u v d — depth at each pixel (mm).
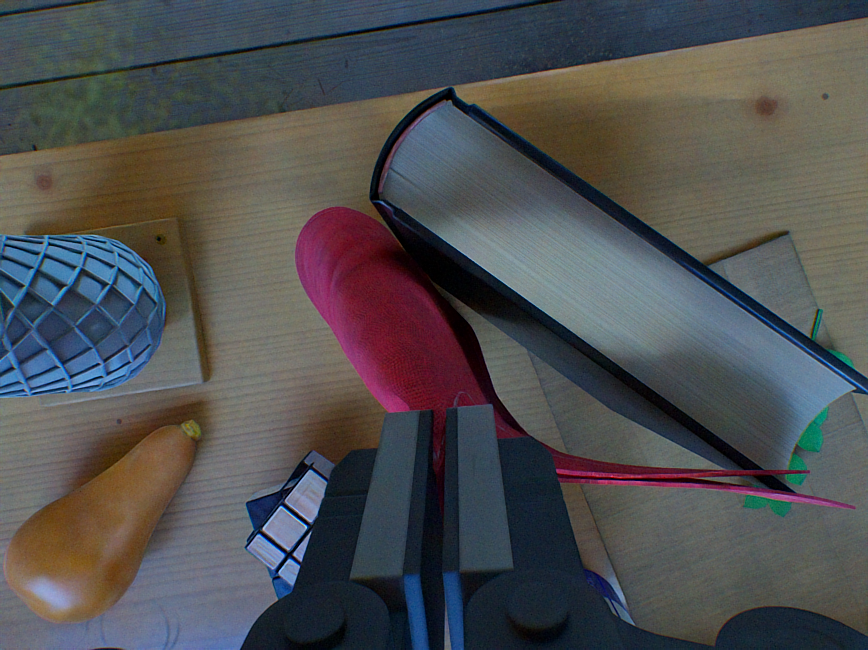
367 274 177
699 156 388
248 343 397
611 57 1096
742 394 178
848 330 390
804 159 387
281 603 57
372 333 130
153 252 384
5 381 270
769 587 390
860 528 388
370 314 142
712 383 179
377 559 63
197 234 396
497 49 1099
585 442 390
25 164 396
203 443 399
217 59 1109
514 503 77
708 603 391
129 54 1112
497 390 395
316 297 278
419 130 184
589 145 389
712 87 387
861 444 387
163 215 396
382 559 63
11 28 1114
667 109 388
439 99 183
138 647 404
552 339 200
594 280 181
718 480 389
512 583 57
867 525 388
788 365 178
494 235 182
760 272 385
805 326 385
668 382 179
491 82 390
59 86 1116
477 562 61
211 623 402
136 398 399
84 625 404
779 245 384
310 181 393
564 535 70
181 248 384
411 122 185
